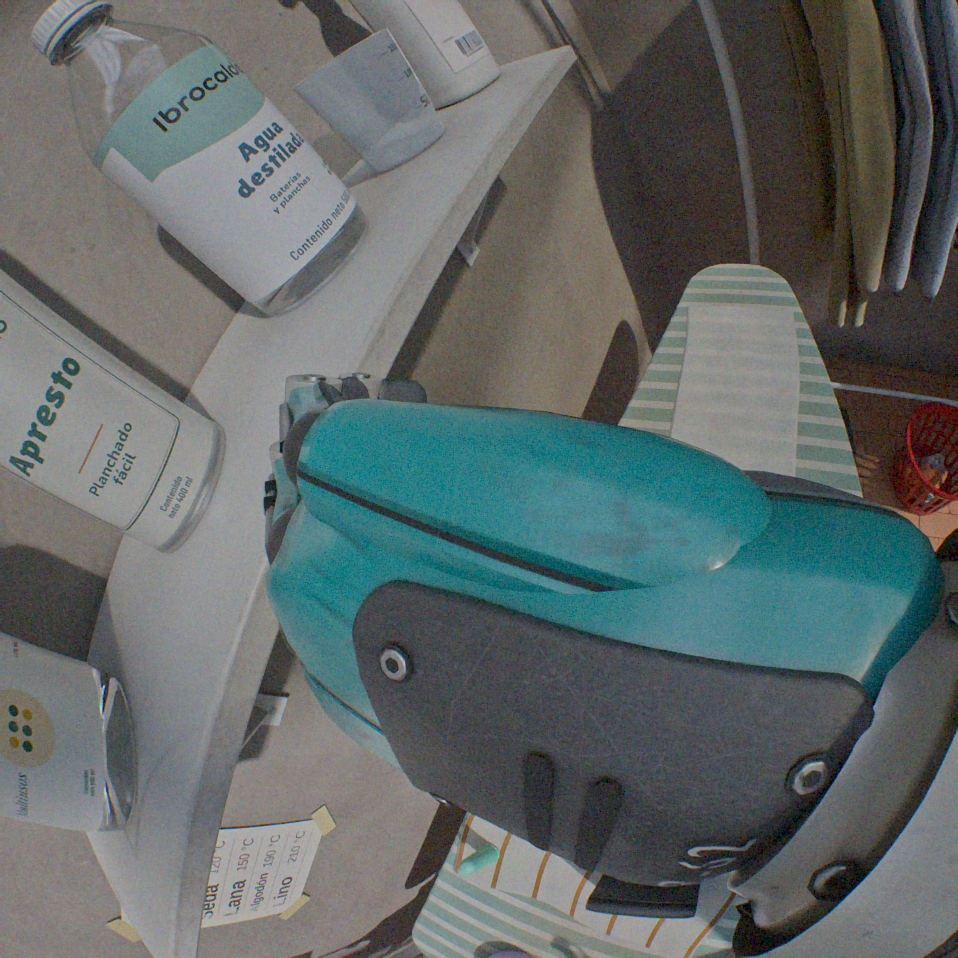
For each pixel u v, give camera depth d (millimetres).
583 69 616
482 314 441
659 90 699
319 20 206
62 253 133
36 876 76
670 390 528
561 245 580
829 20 178
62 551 156
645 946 234
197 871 81
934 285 385
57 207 122
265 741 269
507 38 408
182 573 133
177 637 119
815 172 566
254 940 220
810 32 294
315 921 293
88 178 131
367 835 367
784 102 570
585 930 274
